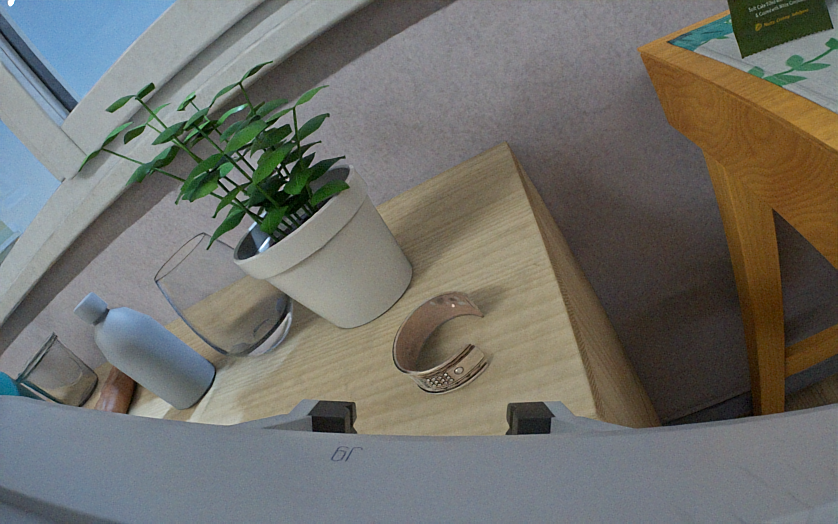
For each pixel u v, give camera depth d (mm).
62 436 60
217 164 268
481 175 418
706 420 785
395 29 386
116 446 60
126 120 469
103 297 617
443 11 374
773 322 491
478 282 298
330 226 278
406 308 321
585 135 449
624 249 542
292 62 406
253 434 71
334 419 108
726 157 297
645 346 658
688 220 511
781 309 476
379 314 329
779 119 192
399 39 392
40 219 575
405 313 317
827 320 623
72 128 462
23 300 630
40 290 613
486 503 51
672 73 309
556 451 66
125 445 60
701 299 594
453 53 400
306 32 348
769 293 459
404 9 373
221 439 67
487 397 222
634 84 410
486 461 63
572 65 402
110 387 479
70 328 669
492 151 447
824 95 178
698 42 298
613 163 468
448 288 311
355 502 51
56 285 604
